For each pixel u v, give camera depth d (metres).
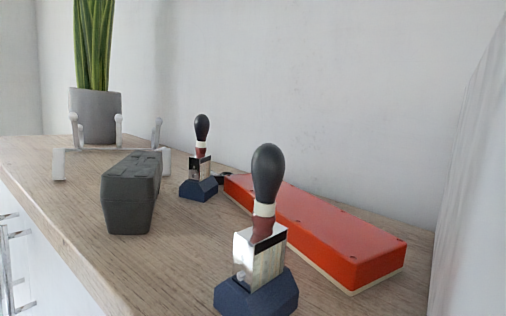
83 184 0.472
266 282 0.227
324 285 0.273
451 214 0.175
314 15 0.545
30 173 0.497
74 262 0.291
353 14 0.498
